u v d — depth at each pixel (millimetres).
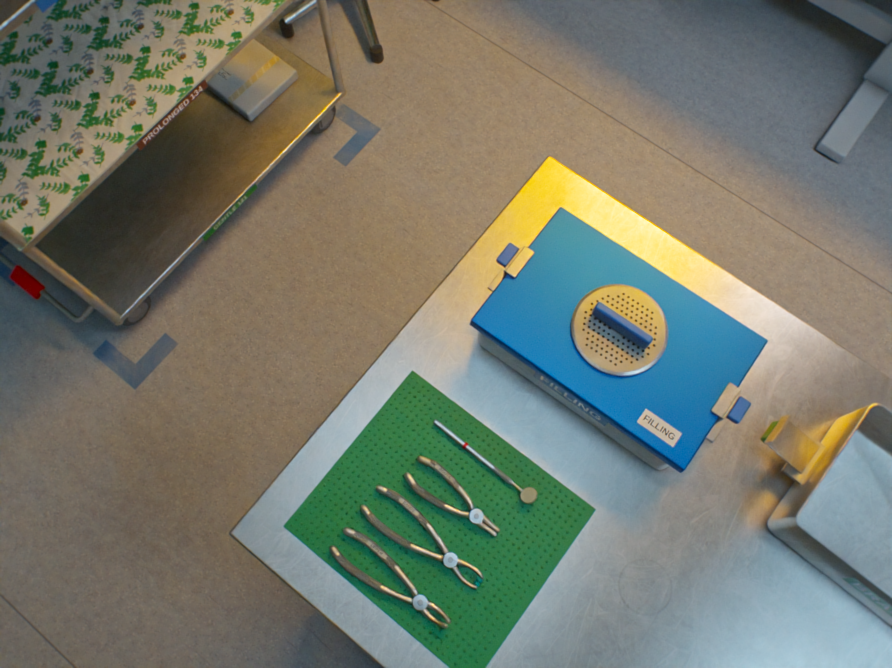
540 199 1062
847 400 966
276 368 1896
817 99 2160
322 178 2076
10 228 1341
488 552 901
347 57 2209
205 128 1962
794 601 886
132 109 1489
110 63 1525
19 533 1764
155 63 1525
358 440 947
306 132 1971
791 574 896
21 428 1846
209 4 1574
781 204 2048
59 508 1783
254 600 1715
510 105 2154
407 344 991
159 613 1706
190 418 1854
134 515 1778
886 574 893
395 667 863
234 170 1921
